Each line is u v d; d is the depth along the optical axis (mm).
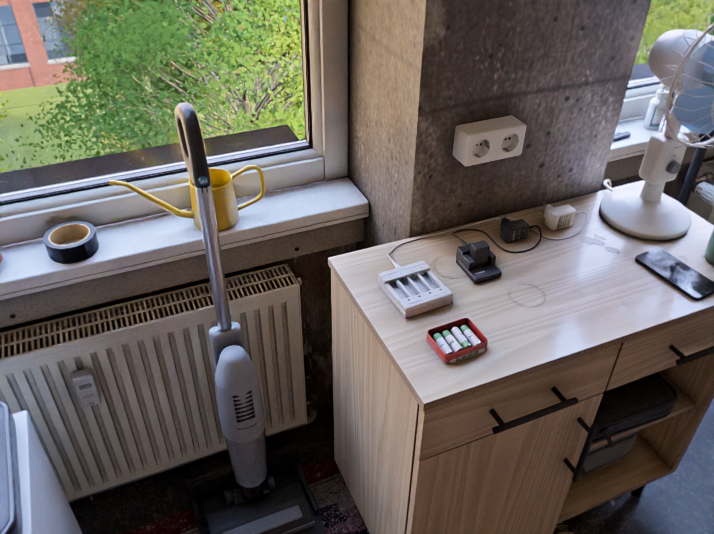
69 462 1541
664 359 1249
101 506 1709
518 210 1445
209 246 1200
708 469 1825
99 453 1555
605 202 1428
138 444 1600
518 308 1173
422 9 1083
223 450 1788
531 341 1106
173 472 1794
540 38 1202
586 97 1333
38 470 1173
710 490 1772
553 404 1174
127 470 1627
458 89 1193
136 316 1410
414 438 1088
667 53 1203
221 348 1350
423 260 1285
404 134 1260
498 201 1403
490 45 1166
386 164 1375
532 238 1350
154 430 1585
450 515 1261
